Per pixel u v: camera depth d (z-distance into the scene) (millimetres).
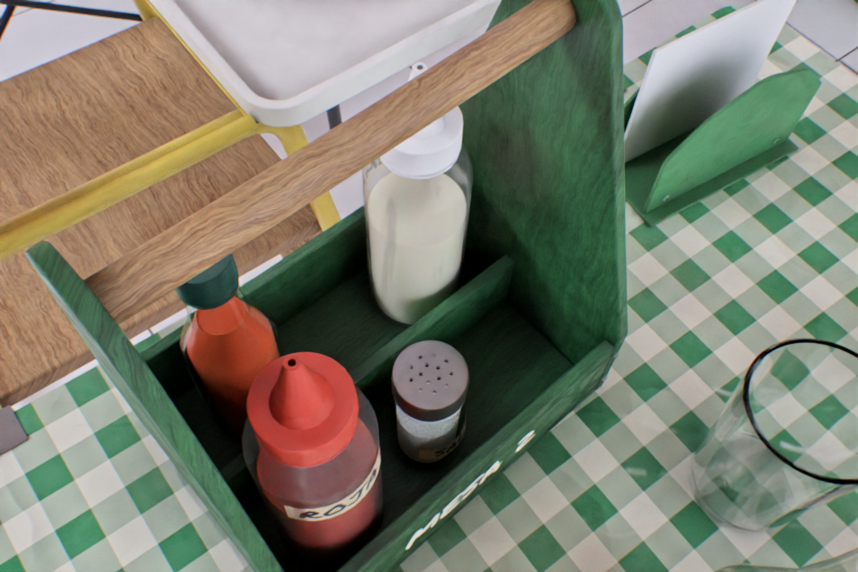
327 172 301
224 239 286
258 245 769
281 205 294
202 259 284
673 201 604
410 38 631
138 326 731
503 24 336
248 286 491
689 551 485
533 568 477
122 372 263
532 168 437
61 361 707
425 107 317
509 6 377
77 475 497
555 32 343
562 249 461
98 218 779
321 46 646
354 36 652
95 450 505
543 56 378
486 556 480
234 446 500
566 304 494
